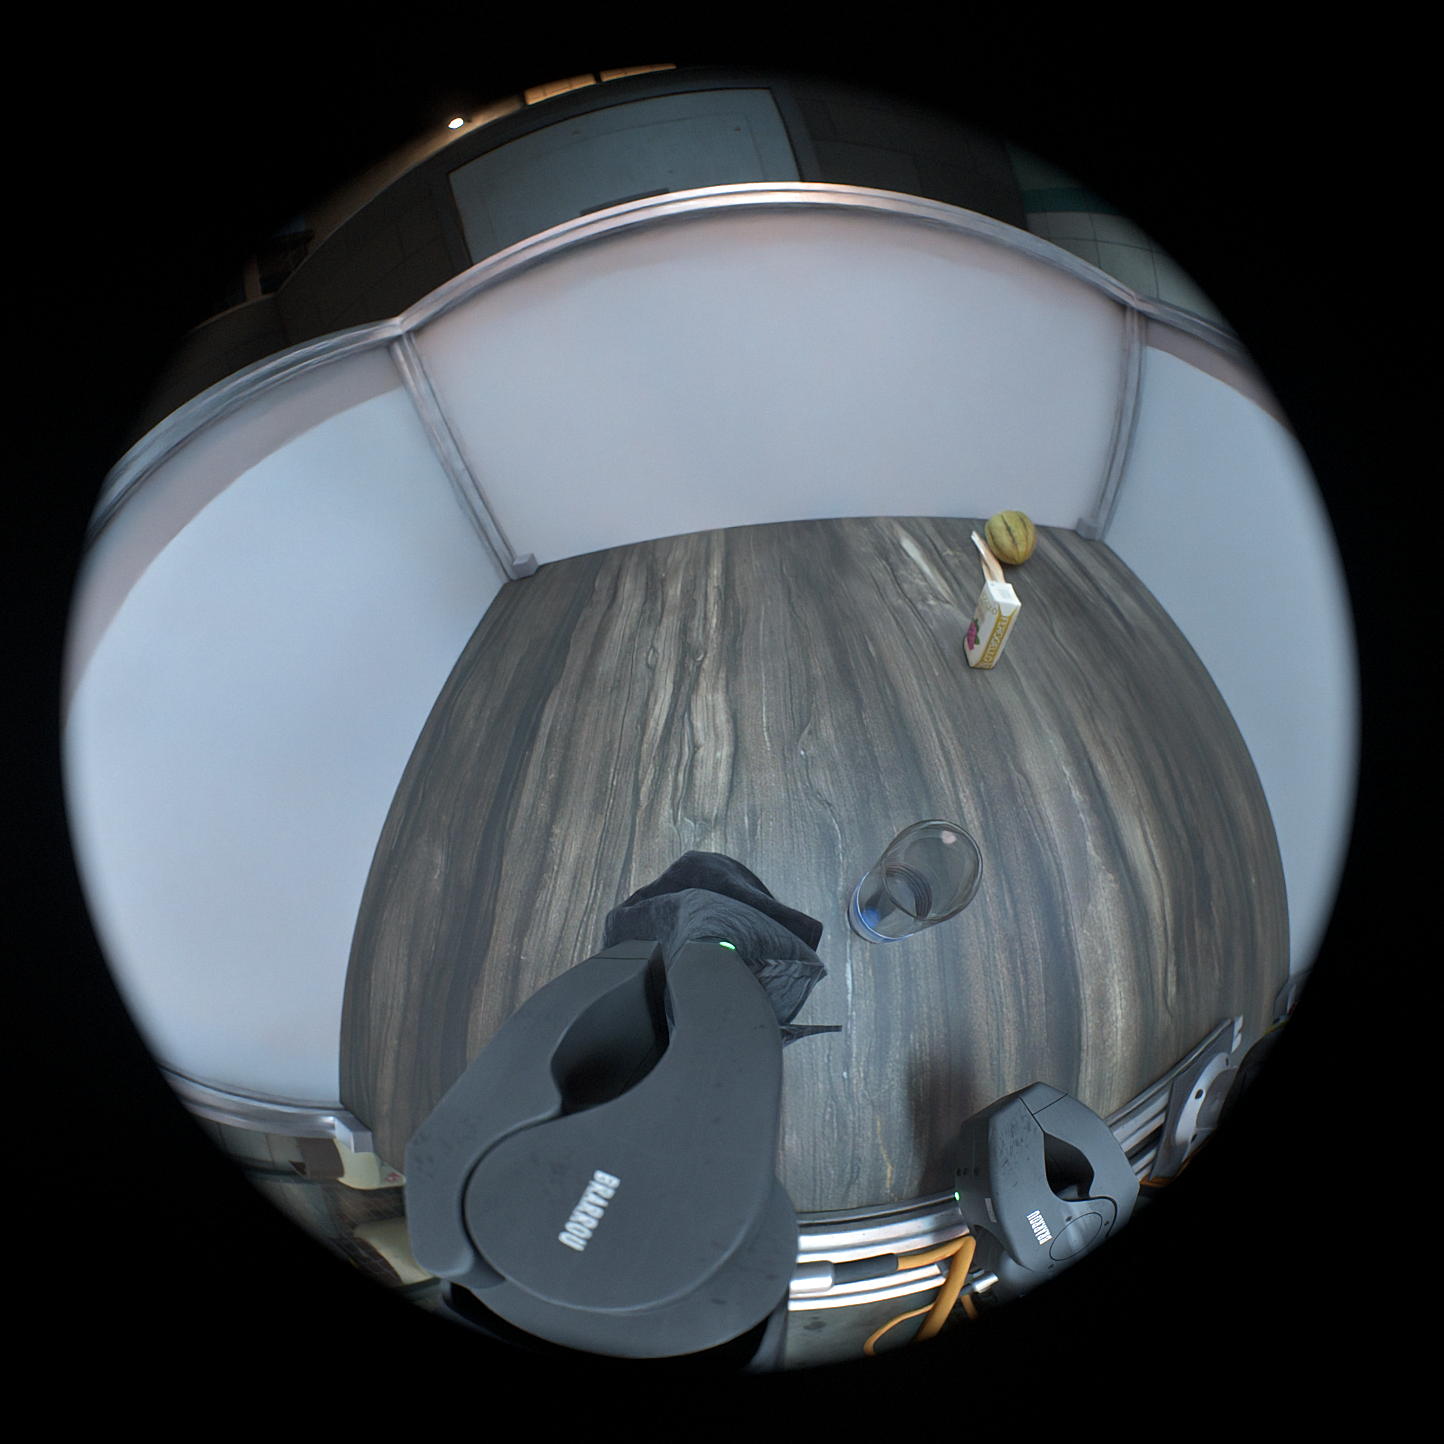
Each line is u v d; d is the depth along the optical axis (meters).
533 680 0.531
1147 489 0.348
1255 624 0.162
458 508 0.589
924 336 0.362
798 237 0.260
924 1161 0.140
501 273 0.265
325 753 0.341
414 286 0.406
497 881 0.355
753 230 0.257
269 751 0.256
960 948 0.247
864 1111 0.185
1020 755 0.332
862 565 0.560
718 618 0.534
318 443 0.260
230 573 0.183
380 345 0.281
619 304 0.363
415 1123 0.181
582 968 0.099
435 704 0.552
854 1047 0.221
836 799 0.351
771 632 0.499
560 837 0.376
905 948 0.260
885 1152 0.156
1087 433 0.390
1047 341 0.282
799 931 0.275
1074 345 0.259
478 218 0.280
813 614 0.507
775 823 0.349
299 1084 0.131
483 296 0.305
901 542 0.587
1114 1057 0.125
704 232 0.263
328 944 0.281
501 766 0.447
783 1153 0.174
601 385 0.475
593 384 0.473
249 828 0.213
